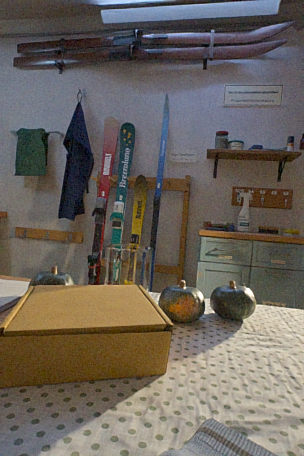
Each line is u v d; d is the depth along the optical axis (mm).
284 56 1853
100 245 1966
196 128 1981
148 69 2020
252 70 1894
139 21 1919
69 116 2148
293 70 1848
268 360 312
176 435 196
